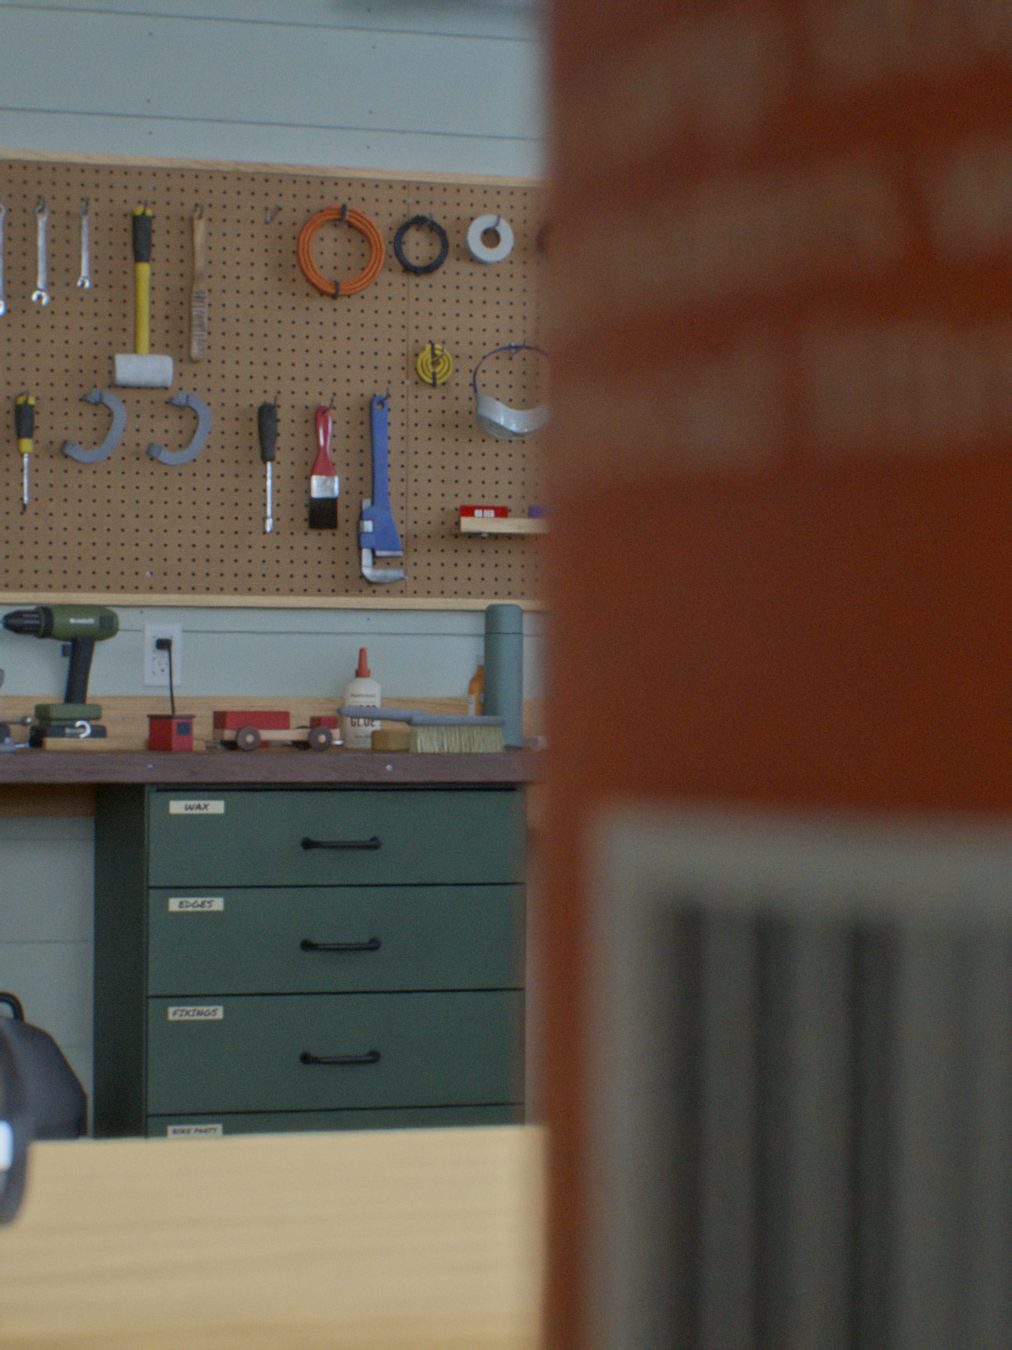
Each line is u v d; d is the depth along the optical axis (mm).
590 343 123
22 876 5085
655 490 117
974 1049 102
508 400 5300
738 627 112
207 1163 558
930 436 104
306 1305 429
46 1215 501
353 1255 467
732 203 112
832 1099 107
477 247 5251
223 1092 4520
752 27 111
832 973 107
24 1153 458
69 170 5091
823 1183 107
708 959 113
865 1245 105
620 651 120
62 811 5062
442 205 5270
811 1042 108
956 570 103
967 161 103
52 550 5079
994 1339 101
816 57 108
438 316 5266
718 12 113
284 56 5219
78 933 5110
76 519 5090
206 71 5181
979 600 102
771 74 110
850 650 106
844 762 106
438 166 5293
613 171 121
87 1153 569
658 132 117
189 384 5145
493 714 5090
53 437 5081
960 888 103
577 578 124
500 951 4640
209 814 4518
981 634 102
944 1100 103
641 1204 118
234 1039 4526
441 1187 533
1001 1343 101
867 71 106
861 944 106
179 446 5139
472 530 5190
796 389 109
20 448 5032
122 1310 424
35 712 4902
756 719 111
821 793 107
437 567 5262
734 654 112
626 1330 119
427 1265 460
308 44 5231
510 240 5268
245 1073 4530
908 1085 104
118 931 4797
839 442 107
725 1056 112
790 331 109
